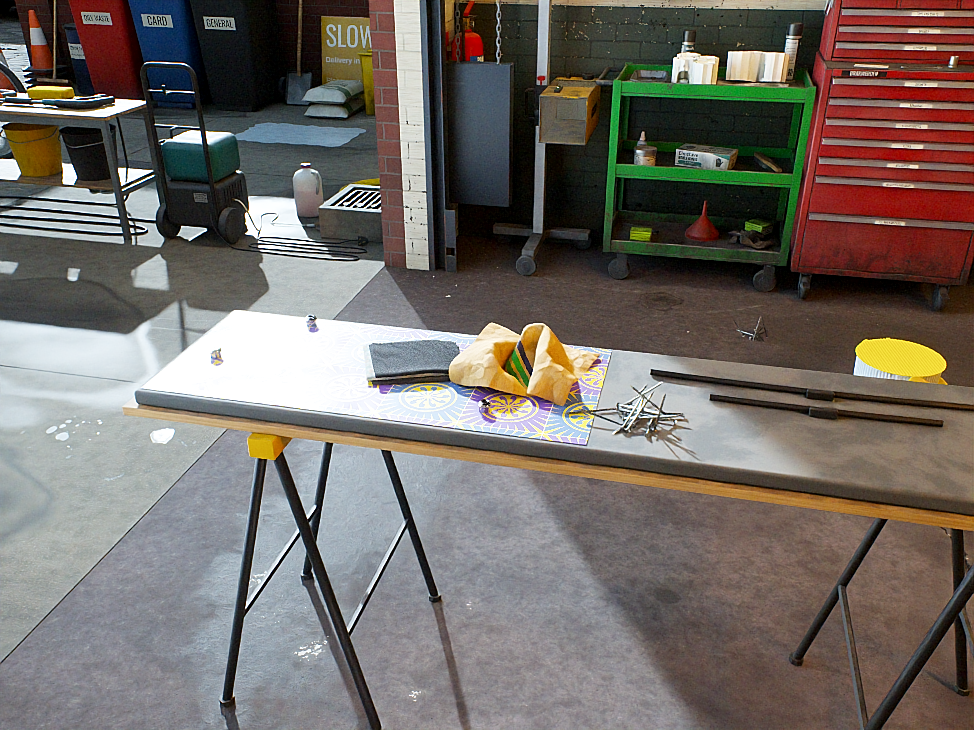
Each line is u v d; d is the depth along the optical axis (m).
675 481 1.416
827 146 3.523
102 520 2.490
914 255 3.632
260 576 2.281
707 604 2.191
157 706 1.917
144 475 2.684
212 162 4.323
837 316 3.711
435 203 4.062
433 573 2.290
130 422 2.956
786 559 2.341
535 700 1.928
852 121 3.436
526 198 4.450
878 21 3.427
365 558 2.343
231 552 2.366
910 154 3.466
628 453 1.432
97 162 4.504
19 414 3.003
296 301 3.851
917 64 3.447
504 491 2.608
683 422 1.517
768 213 4.203
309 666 2.014
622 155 4.088
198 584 2.256
